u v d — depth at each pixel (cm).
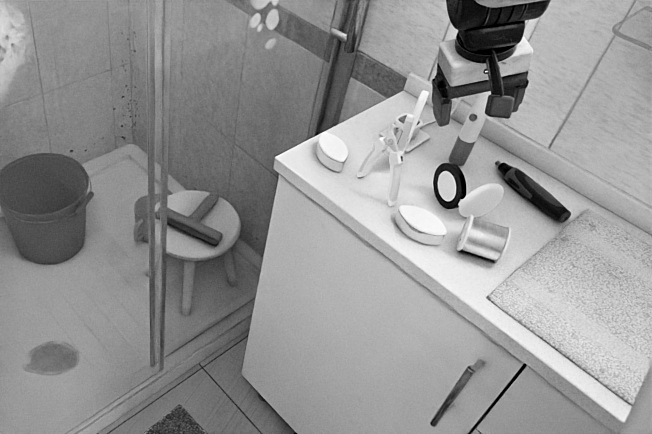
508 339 82.1
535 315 83.7
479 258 91.1
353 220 96.1
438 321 93.0
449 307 90.0
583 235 95.4
